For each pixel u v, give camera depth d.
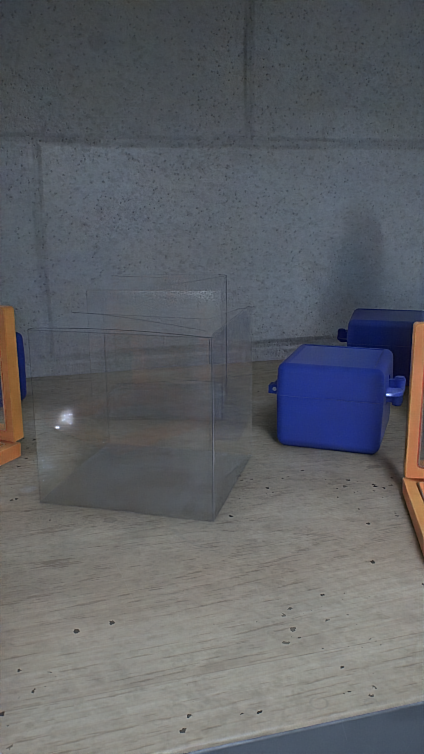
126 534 0.364
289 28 0.671
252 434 0.513
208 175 0.684
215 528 0.370
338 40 0.687
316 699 0.245
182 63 0.653
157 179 0.672
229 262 0.711
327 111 0.701
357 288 0.756
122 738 0.228
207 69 0.660
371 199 0.736
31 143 0.634
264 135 0.690
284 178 0.705
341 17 0.682
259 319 0.735
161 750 0.223
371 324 0.628
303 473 0.442
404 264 0.765
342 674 0.258
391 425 0.531
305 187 0.714
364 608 0.299
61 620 0.291
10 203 0.642
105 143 0.651
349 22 0.685
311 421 0.475
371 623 0.288
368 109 0.712
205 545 0.353
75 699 0.246
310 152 0.706
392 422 0.538
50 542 0.356
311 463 0.458
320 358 0.490
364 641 0.277
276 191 0.706
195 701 0.245
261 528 0.370
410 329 0.620
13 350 0.455
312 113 0.697
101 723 0.235
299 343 0.754
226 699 0.246
